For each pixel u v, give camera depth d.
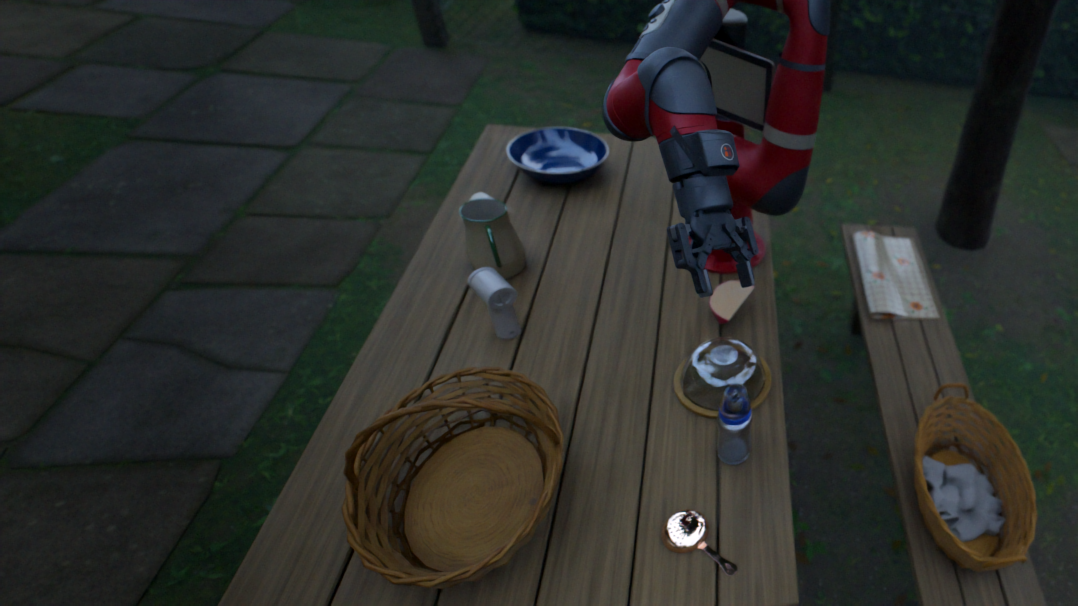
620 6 3.867
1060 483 2.228
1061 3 4.485
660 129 0.838
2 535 1.446
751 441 1.232
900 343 1.952
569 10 3.792
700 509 1.107
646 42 0.969
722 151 0.837
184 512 1.560
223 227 2.246
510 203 1.586
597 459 1.133
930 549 1.467
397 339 1.223
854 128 3.887
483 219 1.373
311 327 2.024
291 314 2.042
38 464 1.571
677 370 1.306
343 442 1.054
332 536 0.948
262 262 2.165
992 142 2.854
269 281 2.116
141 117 2.560
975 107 2.803
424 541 0.962
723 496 1.135
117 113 2.543
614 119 0.902
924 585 1.401
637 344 1.346
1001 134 2.830
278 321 2.012
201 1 3.291
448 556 0.954
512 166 1.697
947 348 1.982
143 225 2.169
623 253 1.543
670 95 0.823
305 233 2.302
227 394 1.802
